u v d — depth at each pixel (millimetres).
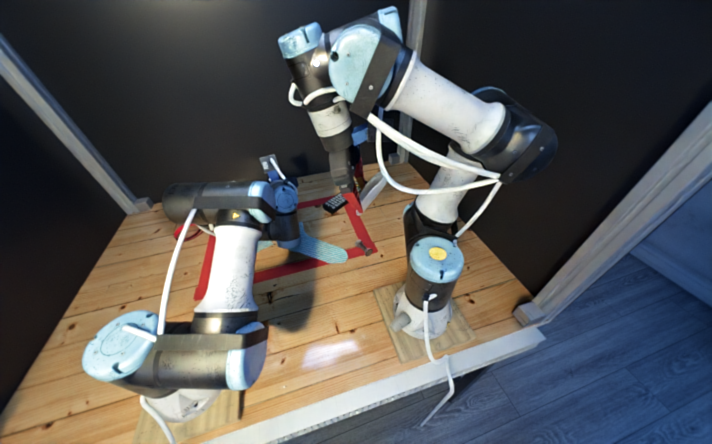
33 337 534
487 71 576
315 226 806
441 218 464
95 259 725
